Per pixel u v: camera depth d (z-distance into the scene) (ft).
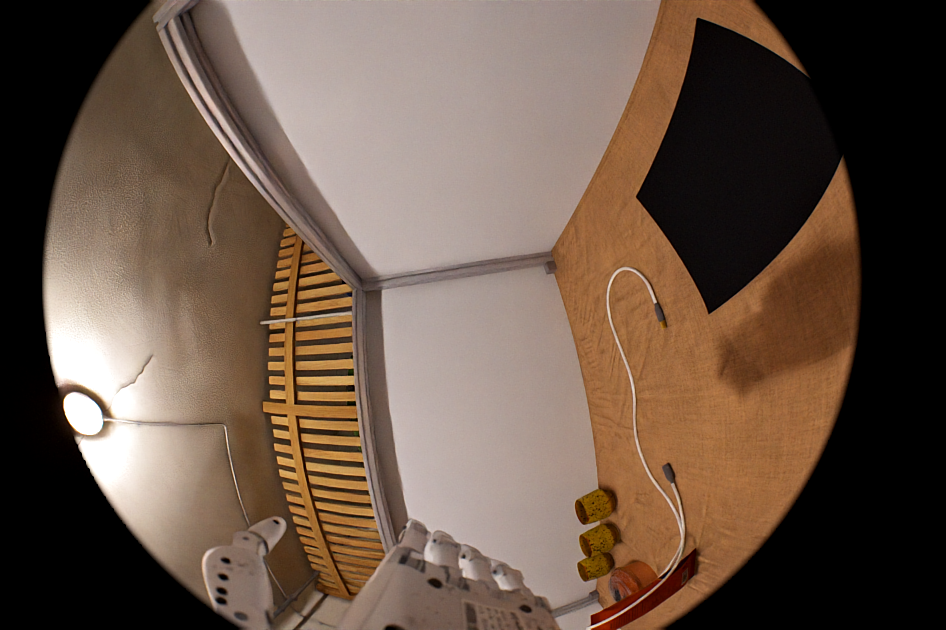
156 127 1.055
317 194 1.149
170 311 1.684
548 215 1.651
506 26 0.530
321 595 1.267
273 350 3.632
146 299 1.285
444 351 1.930
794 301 0.188
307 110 0.715
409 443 1.614
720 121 0.351
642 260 1.008
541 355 1.873
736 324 0.451
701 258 0.624
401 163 1.091
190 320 2.034
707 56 0.243
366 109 0.791
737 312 0.449
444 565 0.182
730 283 0.482
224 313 2.783
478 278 2.194
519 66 0.687
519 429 1.628
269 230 4.284
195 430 1.536
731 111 0.282
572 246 1.758
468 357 1.901
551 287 2.124
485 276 2.199
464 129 0.962
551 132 0.999
